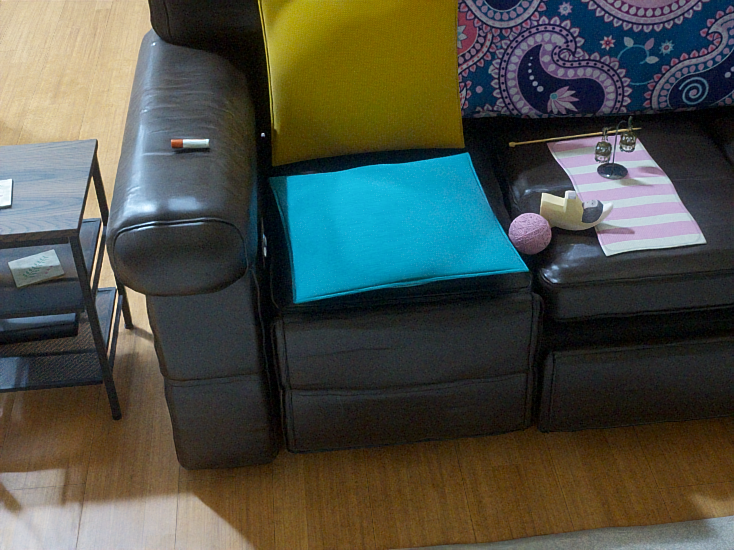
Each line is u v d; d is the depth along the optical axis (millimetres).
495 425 2115
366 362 1973
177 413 2037
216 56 2230
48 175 2177
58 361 2493
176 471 2204
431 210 2005
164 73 2178
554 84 2380
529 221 2025
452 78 2258
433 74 2221
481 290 1988
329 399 2026
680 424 2262
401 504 2113
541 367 2063
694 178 2232
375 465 2199
